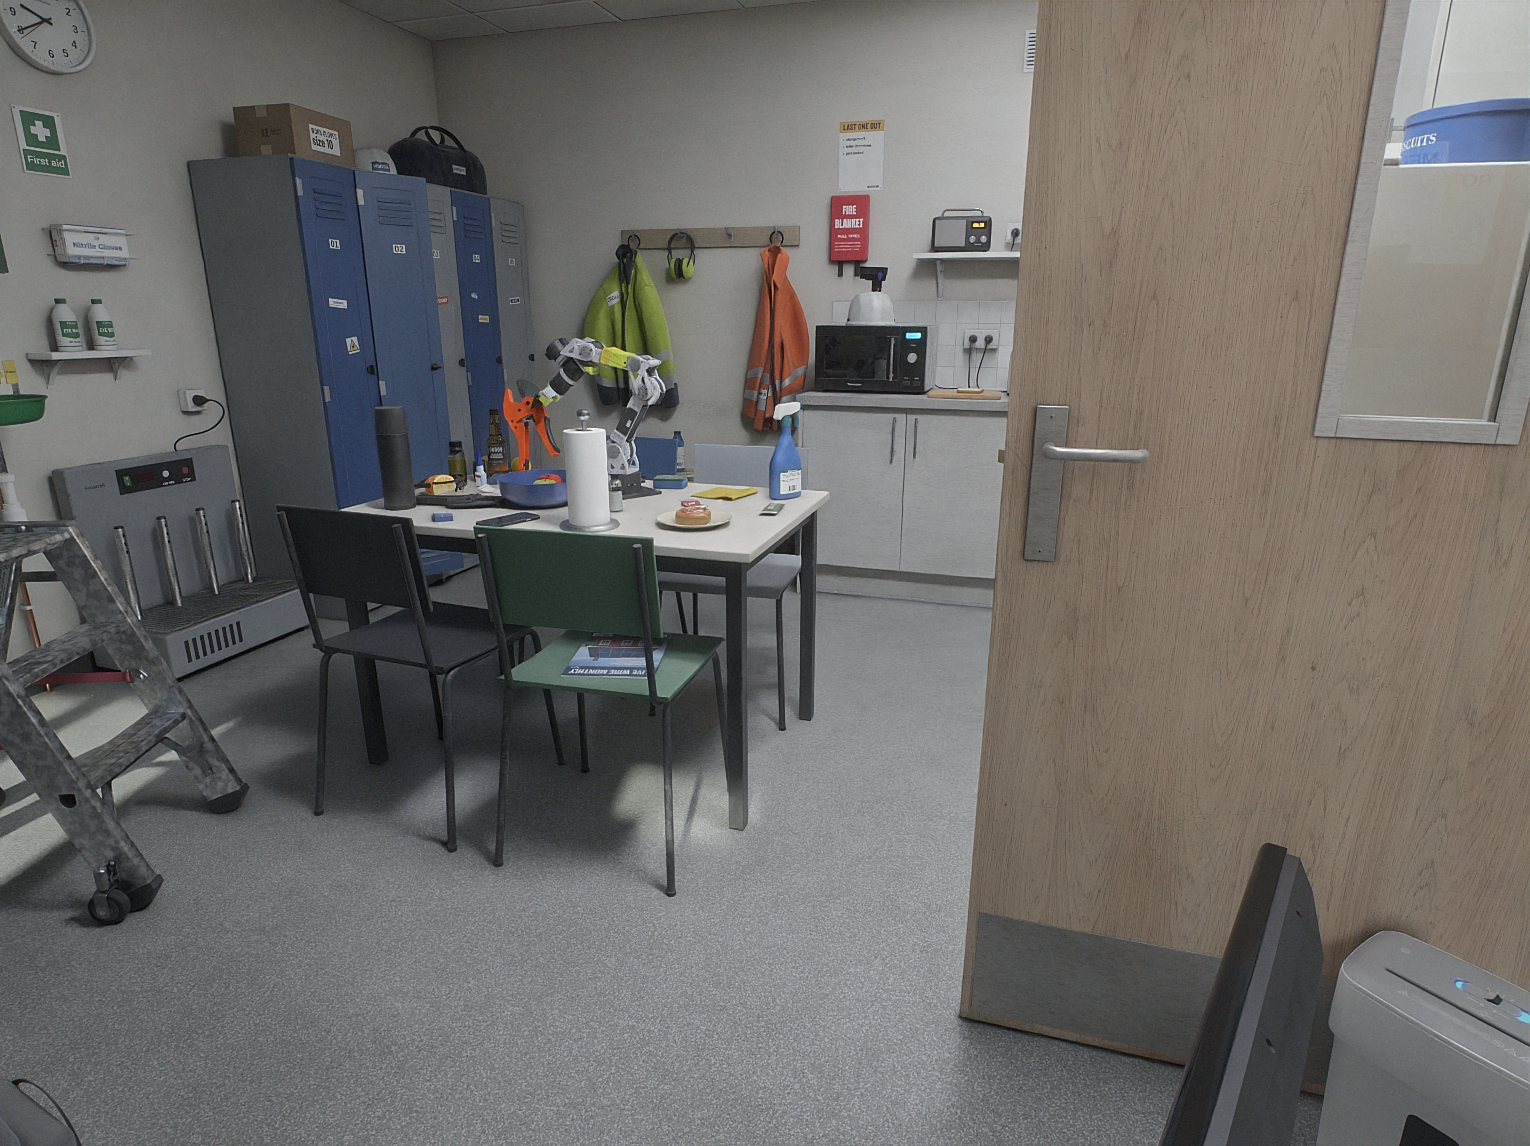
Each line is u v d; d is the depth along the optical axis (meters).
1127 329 1.194
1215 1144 0.598
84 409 2.998
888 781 2.408
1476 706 1.193
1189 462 1.217
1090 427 1.243
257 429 3.507
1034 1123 1.379
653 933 1.807
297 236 3.205
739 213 4.234
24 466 2.832
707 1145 1.341
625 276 4.337
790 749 2.584
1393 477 1.148
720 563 1.995
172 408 3.307
